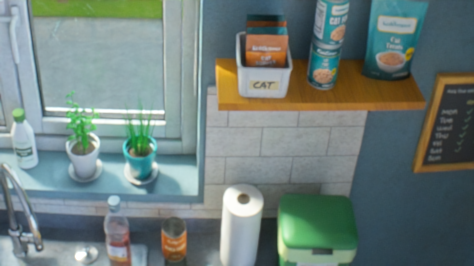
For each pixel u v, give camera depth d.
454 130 1.498
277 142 1.504
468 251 1.773
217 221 1.628
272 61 1.236
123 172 1.665
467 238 1.740
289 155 1.526
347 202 1.467
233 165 1.538
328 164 1.545
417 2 1.237
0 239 1.580
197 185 1.597
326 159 1.537
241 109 1.248
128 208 1.610
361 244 1.720
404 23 1.257
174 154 1.740
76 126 1.599
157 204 1.603
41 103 1.680
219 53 1.383
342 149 1.522
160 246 1.603
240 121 1.469
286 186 1.579
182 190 1.612
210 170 1.545
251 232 1.460
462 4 1.334
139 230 1.642
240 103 1.241
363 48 1.385
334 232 1.376
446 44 1.385
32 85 1.630
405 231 1.702
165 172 1.672
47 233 1.618
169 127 1.704
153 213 1.620
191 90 1.629
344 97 1.264
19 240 1.506
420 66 1.414
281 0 1.321
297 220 1.411
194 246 1.607
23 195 1.269
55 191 1.590
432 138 1.508
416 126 1.504
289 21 1.347
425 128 1.485
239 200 1.498
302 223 1.403
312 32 1.361
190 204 1.607
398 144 1.531
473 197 1.647
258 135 1.492
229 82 1.305
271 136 1.494
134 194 1.595
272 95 1.250
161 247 1.600
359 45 1.381
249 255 1.505
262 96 1.252
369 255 1.748
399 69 1.299
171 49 1.580
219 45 1.373
